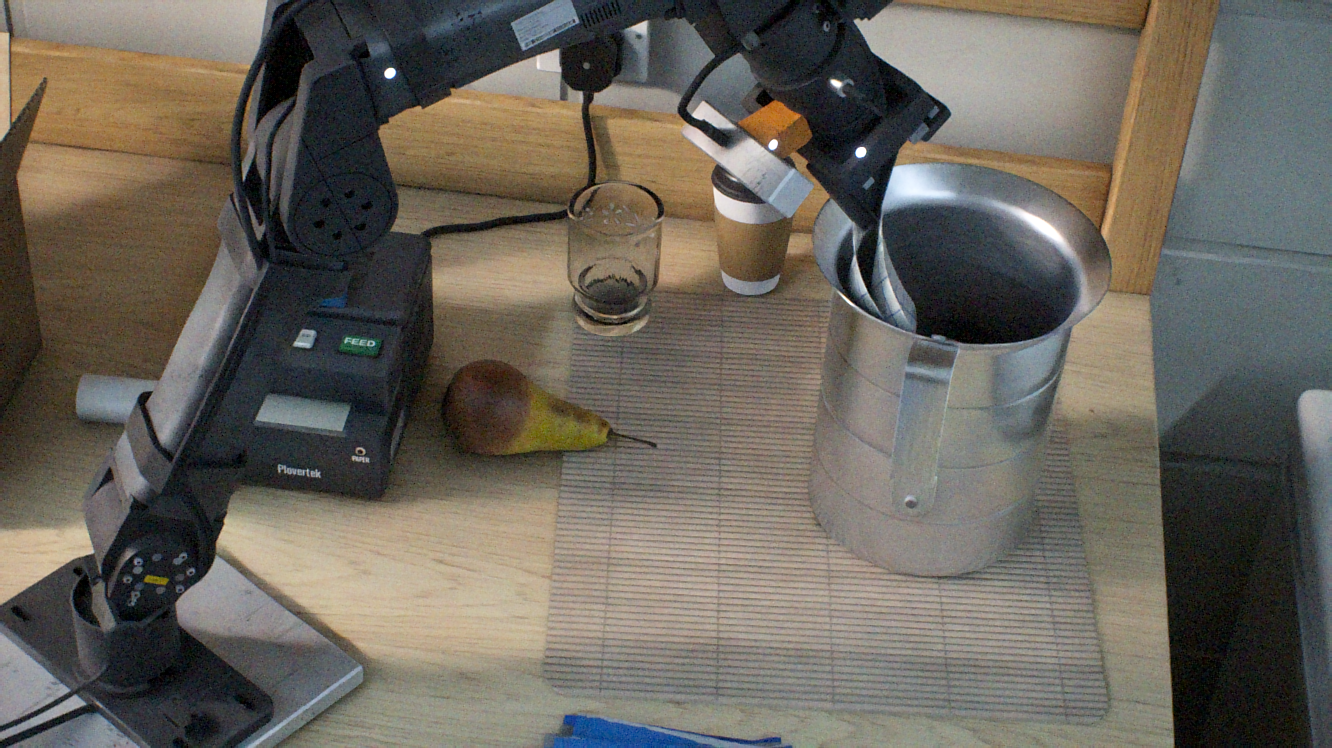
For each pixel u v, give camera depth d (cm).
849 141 137.3
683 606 153.4
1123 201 176.5
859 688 148.7
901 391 140.3
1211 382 195.4
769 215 173.4
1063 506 162.6
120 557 134.6
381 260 163.1
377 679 147.5
